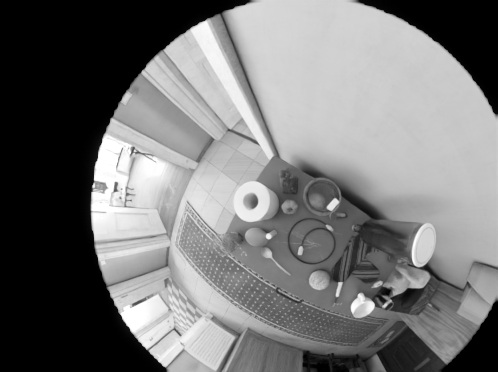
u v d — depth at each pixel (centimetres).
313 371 59.2
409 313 46.1
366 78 7.2
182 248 92.0
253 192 28.4
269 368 41.0
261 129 31.5
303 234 39.4
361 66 5.9
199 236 93.2
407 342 57.2
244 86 14.9
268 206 28.2
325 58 6.7
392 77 5.1
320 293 38.4
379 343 85.1
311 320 89.9
